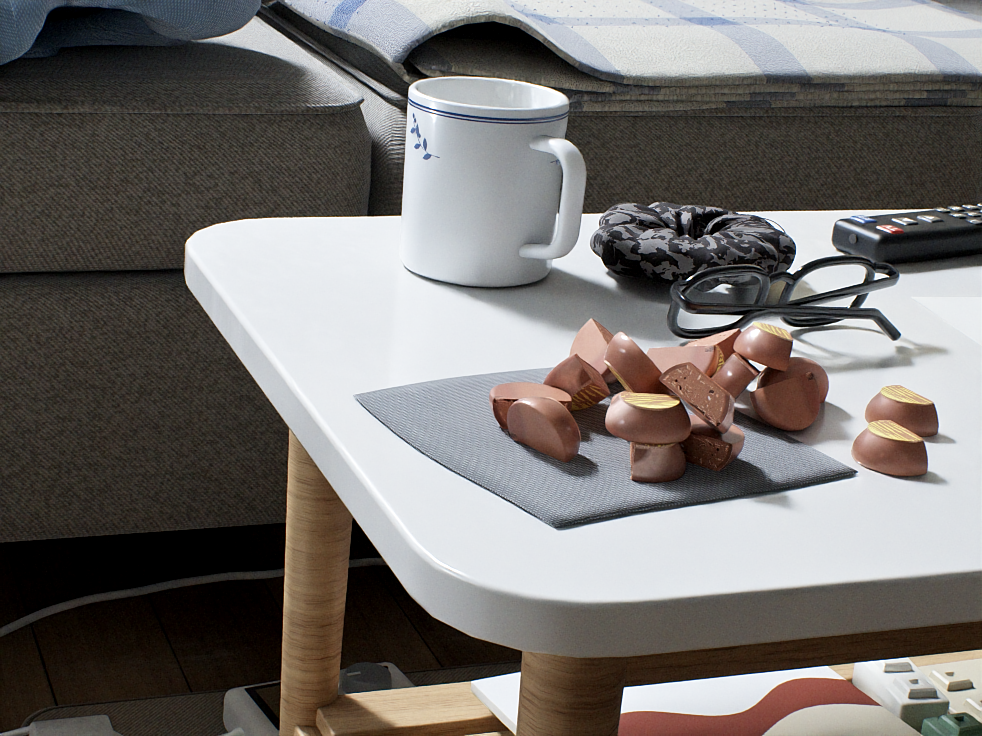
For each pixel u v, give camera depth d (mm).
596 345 863
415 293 981
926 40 1614
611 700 746
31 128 1289
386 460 766
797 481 777
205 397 1387
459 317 949
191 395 1382
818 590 690
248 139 1340
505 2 1589
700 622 676
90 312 1337
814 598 690
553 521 719
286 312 934
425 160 985
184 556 1624
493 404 801
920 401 845
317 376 852
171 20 1313
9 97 1289
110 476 1381
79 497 1379
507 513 726
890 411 843
